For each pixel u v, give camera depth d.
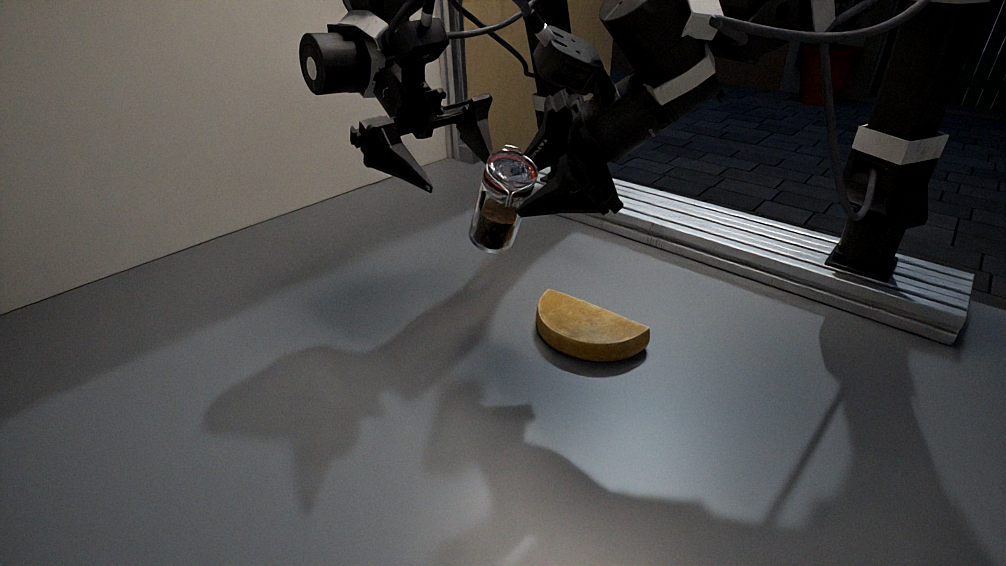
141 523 0.401
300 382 0.537
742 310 0.629
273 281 0.714
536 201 0.464
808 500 0.405
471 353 0.572
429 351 0.576
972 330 0.583
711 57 0.392
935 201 2.753
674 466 0.437
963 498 0.401
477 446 0.460
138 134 0.707
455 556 0.374
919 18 0.482
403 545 0.382
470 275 0.715
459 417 0.491
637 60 0.393
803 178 3.084
